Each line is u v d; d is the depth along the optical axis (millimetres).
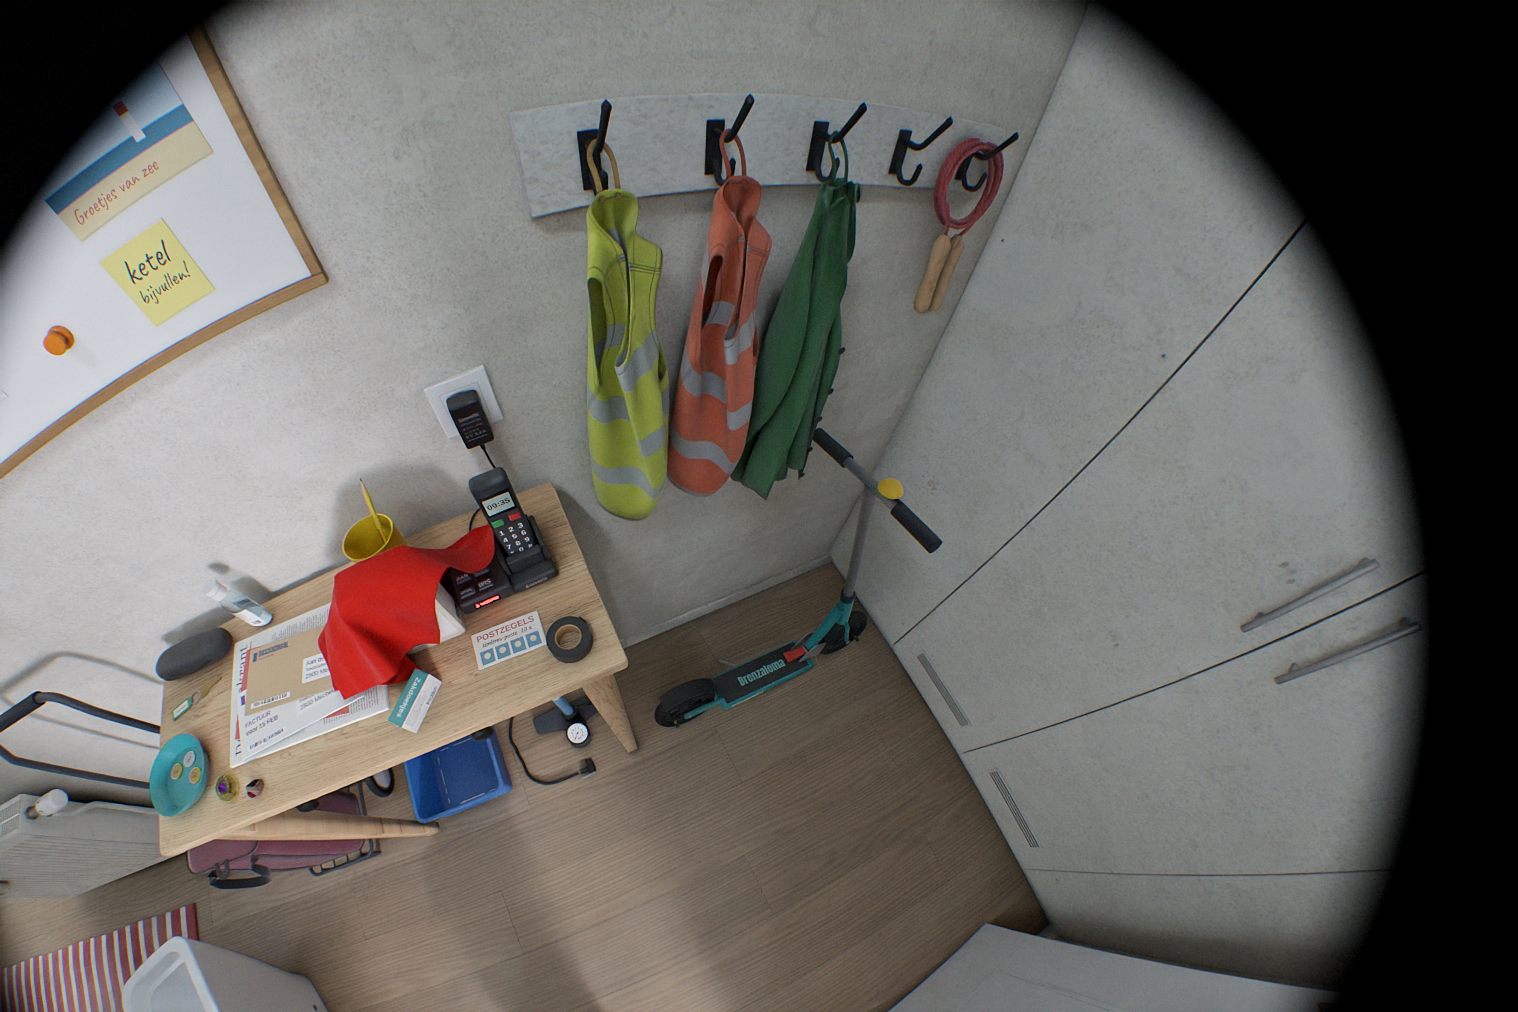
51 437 268
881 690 1408
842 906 1134
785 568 1501
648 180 372
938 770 1290
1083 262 464
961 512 929
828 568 1611
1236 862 495
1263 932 442
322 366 404
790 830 1230
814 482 1090
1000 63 319
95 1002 868
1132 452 530
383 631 492
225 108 176
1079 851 866
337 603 427
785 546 1348
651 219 424
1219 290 322
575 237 413
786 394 630
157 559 462
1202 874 562
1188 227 316
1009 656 939
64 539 356
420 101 246
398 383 468
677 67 289
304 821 699
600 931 1118
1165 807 629
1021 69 326
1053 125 383
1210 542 460
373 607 454
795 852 1203
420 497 629
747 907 1142
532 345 508
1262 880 448
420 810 1130
